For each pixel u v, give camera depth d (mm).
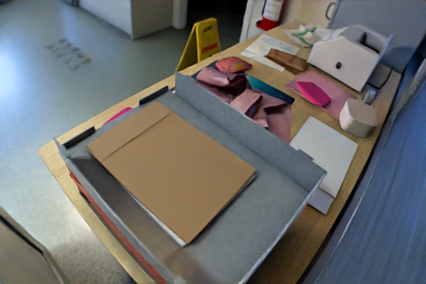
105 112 669
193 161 413
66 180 522
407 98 755
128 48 2572
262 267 443
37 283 673
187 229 337
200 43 1810
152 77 2268
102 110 1938
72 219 1343
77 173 343
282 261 453
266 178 418
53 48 2498
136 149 417
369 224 386
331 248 514
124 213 354
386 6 978
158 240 334
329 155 636
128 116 482
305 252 467
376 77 962
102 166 403
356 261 321
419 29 921
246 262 324
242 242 343
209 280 304
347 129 701
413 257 204
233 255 329
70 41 2610
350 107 697
